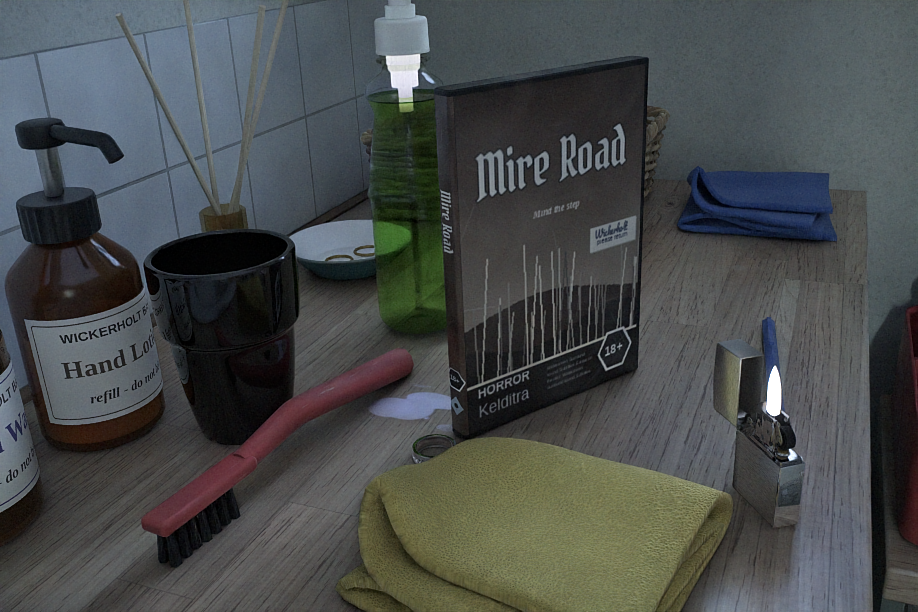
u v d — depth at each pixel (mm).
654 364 576
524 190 471
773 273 710
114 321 486
